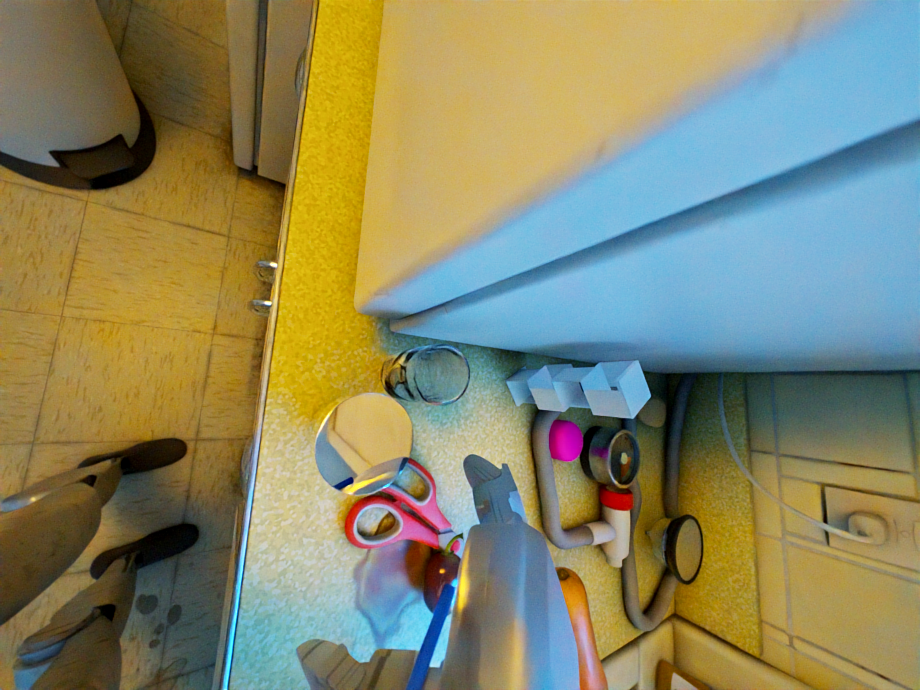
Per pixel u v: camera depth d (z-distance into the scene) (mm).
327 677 142
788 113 54
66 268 815
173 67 966
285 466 239
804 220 80
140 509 850
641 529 476
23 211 784
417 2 179
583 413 427
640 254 104
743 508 452
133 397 860
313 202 265
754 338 217
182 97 971
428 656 108
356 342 274
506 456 351
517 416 365
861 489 383
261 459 231
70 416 797
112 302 854
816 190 70
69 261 818
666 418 542
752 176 69
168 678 852
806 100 51
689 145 61
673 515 499
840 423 401
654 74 58
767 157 63
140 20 934
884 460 370
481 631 118
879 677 357
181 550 871
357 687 134
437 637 114
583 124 70
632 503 403
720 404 454
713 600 467
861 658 368
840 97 50
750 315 164
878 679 357
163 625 855
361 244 219
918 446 354
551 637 123
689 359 335
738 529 453
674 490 504
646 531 480
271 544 230
